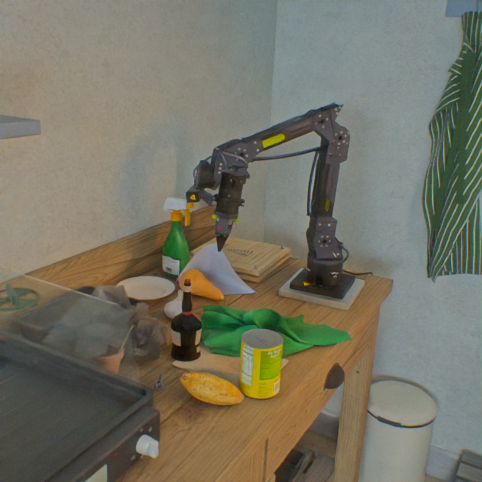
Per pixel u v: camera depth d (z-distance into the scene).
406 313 2.096
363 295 1.547
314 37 2.022
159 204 1.665
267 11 2.007
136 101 1.495
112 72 1.398
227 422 0.992
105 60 1.370
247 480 1.029
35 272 1.280
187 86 1.678
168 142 1.648
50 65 1.231
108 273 1.490
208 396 1.020
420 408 1.939
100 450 0.804
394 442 1.924
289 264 1.756
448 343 2.045
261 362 1.036
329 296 1.484
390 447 1.934
